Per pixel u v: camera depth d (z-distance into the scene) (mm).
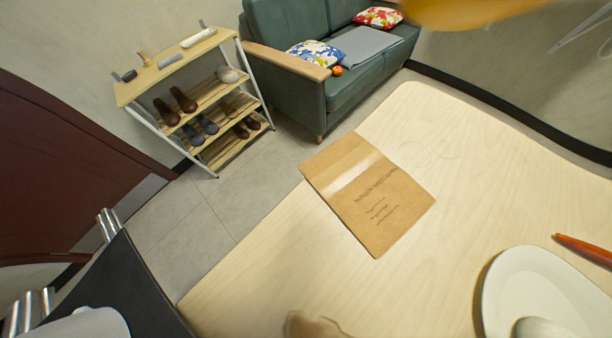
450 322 184
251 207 1074
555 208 222
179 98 810
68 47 484
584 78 745
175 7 664
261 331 206
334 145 329
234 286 236
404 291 209
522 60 898
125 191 1001
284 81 914
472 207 247
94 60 563
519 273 190
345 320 203
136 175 1009
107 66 611
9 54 419
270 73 954
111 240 252
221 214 1074
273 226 272
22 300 220
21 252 685
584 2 628
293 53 923
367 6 1251
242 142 1213
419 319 191
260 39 897
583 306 158
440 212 251
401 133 329
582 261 184
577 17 656
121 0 514
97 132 711
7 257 659
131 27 593
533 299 173
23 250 686
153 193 1178
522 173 259
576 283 166
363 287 218
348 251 242
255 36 899
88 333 152
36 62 453
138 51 610
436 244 231
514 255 194
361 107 1380
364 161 301
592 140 862
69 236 833
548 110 950
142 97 801
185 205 1136
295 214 278
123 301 203
